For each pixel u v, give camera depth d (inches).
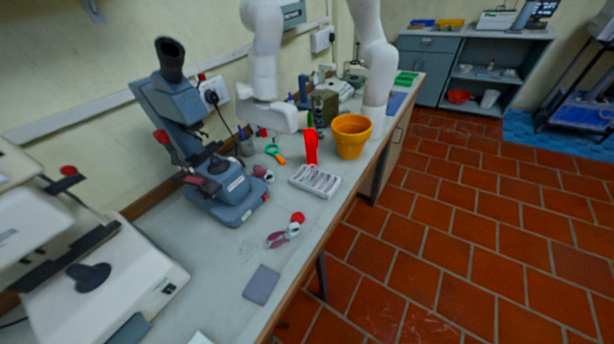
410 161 73.98
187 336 16.19
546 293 42.47
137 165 23.60
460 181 65.61
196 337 15.64
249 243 21.49
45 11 15.24
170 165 26.75
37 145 17.03
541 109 81.15
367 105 29.01
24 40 14.92
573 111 71.27
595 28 61.05
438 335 39.10
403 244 52.32
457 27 80.64
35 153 17.08
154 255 16.47
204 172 21.16
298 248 20.66
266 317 16.67
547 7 67.41
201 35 24.66
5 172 9.87
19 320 17.38
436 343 38.31
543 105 82.98
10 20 14.21
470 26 80.10
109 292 14.61
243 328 16.27
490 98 84.64
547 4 67.06
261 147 33.61
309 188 25.16
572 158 68.68
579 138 75.32
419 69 88.34
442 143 79.87
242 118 23.76
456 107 91.39
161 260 16.63
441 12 85.84
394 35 99.68
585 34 70.49
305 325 41.89
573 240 49.68
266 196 24.67
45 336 12.74
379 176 51.49
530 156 70.92
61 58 16.57
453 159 72.93
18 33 14.63
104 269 15.13
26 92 15.72
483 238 51.76
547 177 63.85
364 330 40.57
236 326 16.40
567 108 71.50
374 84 26.38
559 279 44.13
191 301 17.97
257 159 31.45
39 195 10.78
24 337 17.04
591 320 38.87
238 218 22.02
